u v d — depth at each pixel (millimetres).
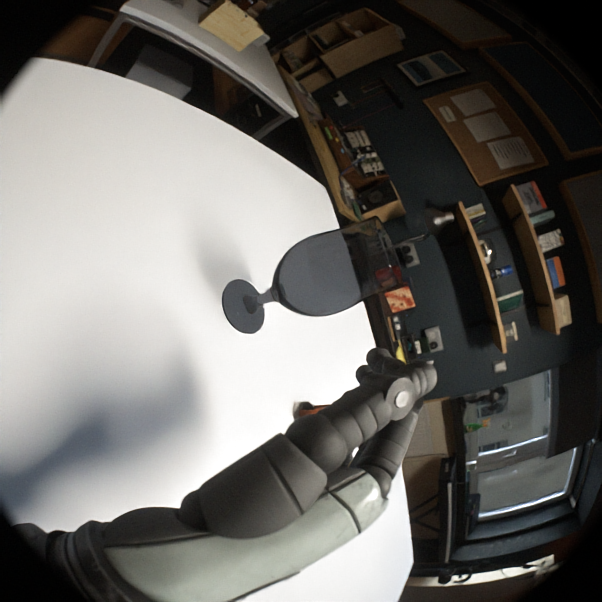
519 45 538
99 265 155
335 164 1216
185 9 387
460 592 724
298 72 1418
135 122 197
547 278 786
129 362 161
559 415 1015
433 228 1071
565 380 1020
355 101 1506
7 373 69
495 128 986
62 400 103
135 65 564
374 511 60
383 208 1236
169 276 215
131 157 192
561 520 651
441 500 1216
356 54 1264
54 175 115
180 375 197
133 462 131
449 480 1203
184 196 252
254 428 247
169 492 143
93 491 92
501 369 1119
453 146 1187
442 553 1115
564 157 725
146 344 178
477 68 915
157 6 257
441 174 1263
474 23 676
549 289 782
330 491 62
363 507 58
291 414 304
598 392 799
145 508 52
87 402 120
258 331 301
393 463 75
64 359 114
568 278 858
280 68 1160
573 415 930
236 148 367
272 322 328
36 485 55
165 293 207
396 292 1099
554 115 632
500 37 607
